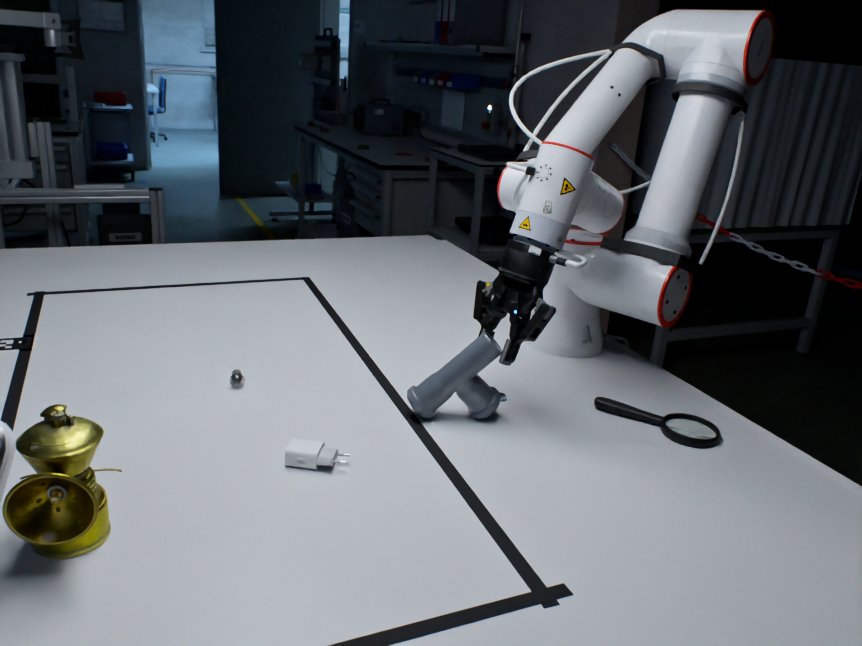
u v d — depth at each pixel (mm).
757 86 3195
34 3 10665
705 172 1208
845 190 3618
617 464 980
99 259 1709
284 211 6224
